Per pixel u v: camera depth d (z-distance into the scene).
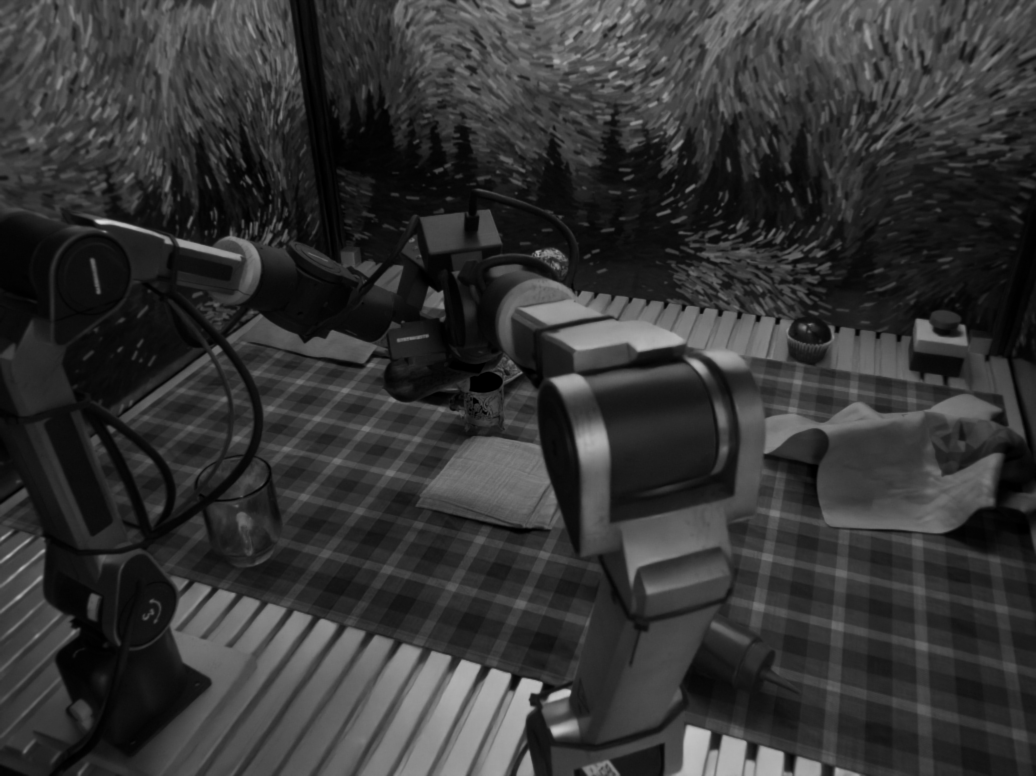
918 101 1.180
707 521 0.398
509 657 0.819
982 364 1.269
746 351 1.325
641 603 0.389
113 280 0.585
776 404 1.186
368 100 1.474
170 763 0.712
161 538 0.974
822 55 1.193
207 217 1.303
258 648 0.840
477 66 1.376
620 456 0.373
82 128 1.061
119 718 0.713
